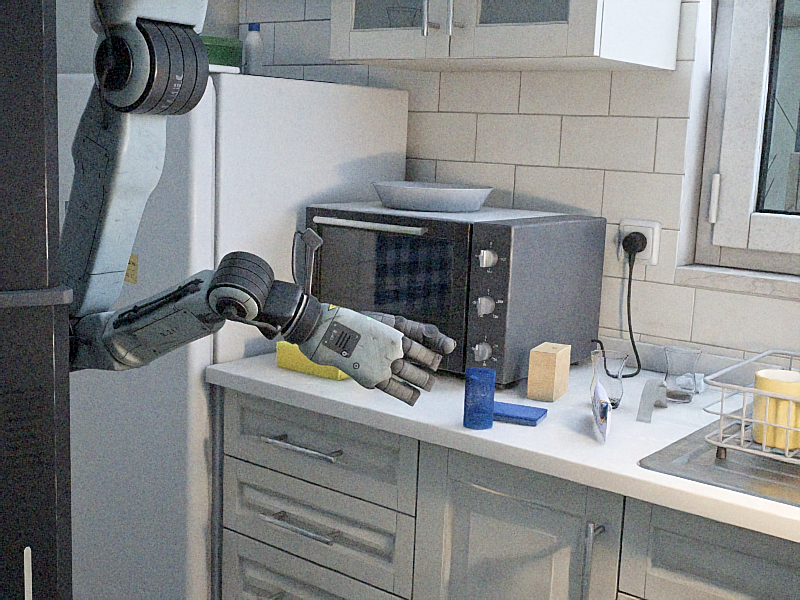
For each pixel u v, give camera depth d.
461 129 2.172
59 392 1.177
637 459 1.391
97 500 2.051
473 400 1.536
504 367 1.707
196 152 1.767
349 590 1.719
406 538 1.627
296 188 1.971
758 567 1.275
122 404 1.964
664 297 1.925
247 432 1.848
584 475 1.365
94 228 1.348
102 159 1.309
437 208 1.882
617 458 1.392
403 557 1.635
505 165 2.113
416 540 1.614
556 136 2.031
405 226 1.753
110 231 1.354
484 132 2.136
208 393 1.866
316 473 1.738
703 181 1.940
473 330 1.737
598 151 1.977
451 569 1.586
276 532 1.817
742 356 1.843
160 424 1.896
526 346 1.751
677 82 1.864
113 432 1.992
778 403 1.375
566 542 1.447
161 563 1.940
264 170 1.898
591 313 1.926
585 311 1.905
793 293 1.774
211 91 1.775
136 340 1.338
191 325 1.288
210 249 1.823
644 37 1.743
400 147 2.205
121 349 1.352
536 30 1.675
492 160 2.131
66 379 1.191
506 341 1.699
